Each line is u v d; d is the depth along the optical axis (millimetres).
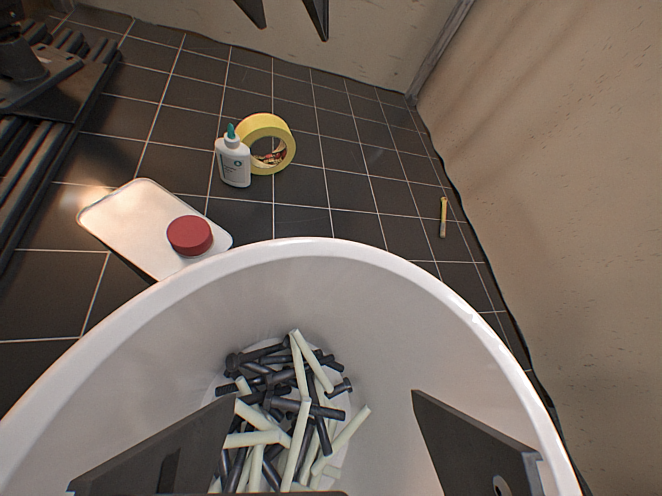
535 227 491
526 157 508
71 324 294
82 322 298
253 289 164
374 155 650
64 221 345
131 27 595
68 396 87
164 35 620
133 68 530
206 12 628
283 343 321
